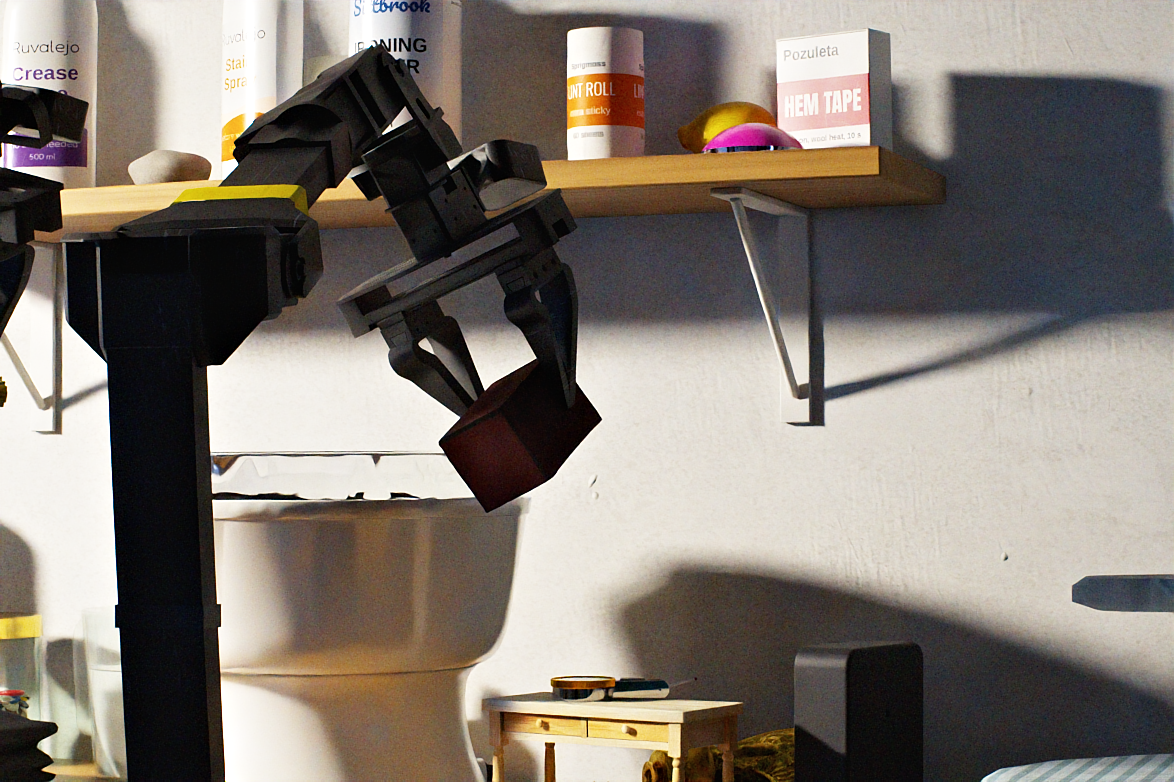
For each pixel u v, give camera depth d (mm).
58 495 2009
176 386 1110
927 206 1762
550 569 1858
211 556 1131
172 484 1115
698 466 1819
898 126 1770
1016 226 1739
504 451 1426
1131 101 1711
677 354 1825
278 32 1817
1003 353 1741
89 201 1788
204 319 1112
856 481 1777
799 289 1788
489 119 1880
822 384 1787
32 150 1857
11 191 1411
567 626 1853
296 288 1167
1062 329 1727
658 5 1834
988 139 1747
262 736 1580
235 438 1952
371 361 1911
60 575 2007
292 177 1267
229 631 1557
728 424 1811
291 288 1163
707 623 1815
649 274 1834
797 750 1534
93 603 1996
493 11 1880
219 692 1138
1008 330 1740
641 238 1836
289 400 1936
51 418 2005
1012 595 1737
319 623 1546
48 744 2010
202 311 1109
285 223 1190
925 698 1757
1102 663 1713
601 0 1850
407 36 1766
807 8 1794
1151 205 1706
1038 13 1735
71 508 2004
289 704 1576
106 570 1992
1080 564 1720
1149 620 1702
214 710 1131
